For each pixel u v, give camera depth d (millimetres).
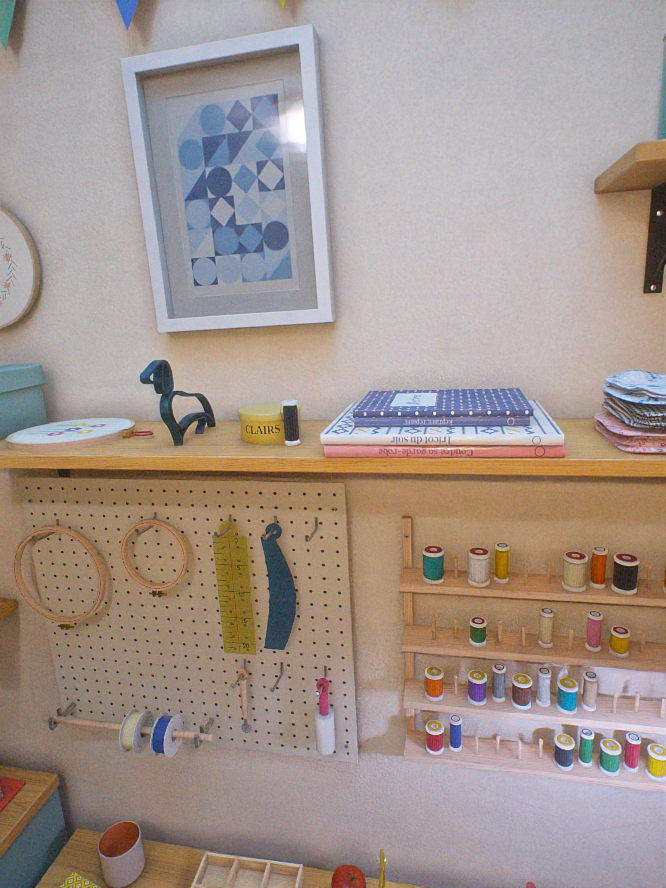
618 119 706
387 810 1051
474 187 759
